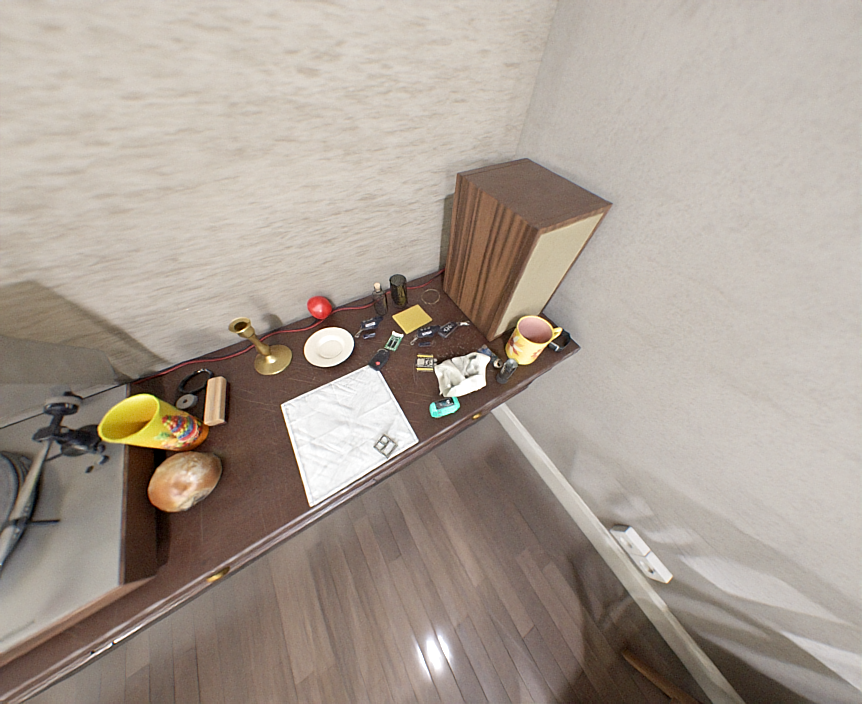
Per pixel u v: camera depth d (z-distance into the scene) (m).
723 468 0.554
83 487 0.383
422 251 0.748
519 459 1.317
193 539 0.410
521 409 1.187
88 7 0.257
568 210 0.429
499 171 0.504
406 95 0.447
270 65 0.345
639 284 0.541
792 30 0.294
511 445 1.356
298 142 0.420
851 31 0.268
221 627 0.937
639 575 0.951
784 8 0.292
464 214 0.526
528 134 0.608
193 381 0.563
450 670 0.904
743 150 0.357
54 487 0.381
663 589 0.881
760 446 0.482
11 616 0.306
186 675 0.870
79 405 0.415
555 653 0.939
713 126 0.370
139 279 0.447
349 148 0.463
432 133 0.517
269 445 0.496
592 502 1.020
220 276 0.512
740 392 0.474
